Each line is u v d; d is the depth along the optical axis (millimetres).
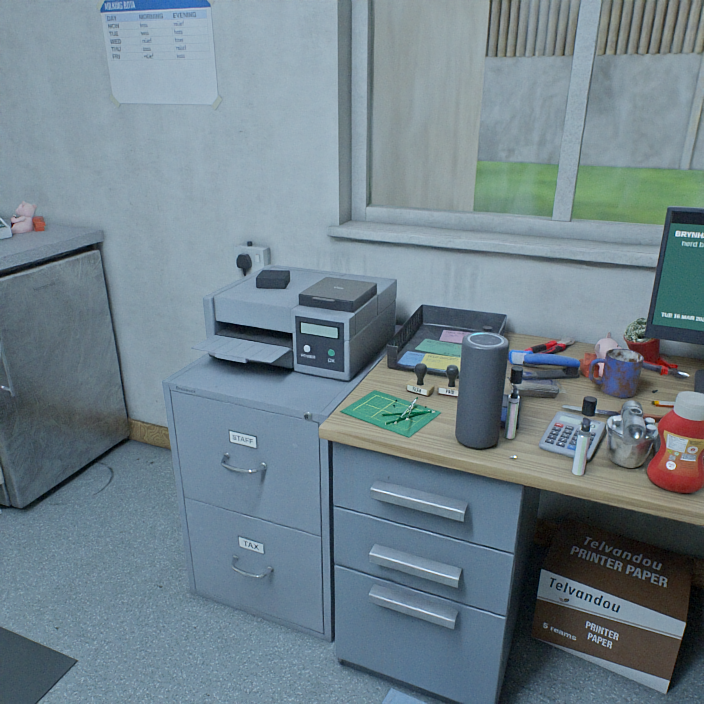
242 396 1497
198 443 1608
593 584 1567
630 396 1424
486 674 1401
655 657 1530
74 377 2282
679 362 1612
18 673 1599
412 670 1491
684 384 1493
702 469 1069
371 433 1280
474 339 1169
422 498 1262
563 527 1768
